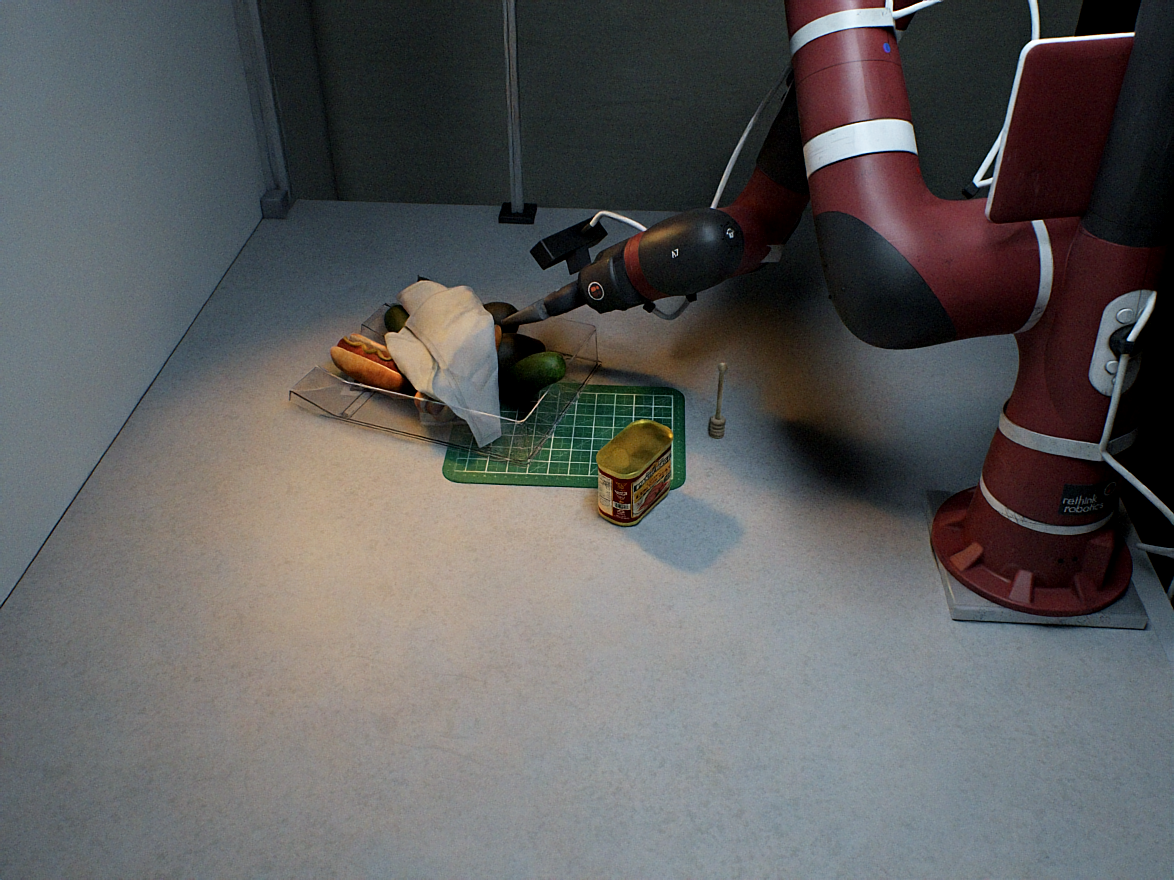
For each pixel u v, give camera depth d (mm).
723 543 1316
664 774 1062
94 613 1226
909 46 2435
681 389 1566
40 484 1301
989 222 1085
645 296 1397
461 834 1011
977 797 1043
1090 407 1106
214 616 1222
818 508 1366
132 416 1513
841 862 990
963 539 1277
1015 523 1196
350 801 1038
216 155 1769
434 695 1136
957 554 1252
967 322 1095
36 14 1256
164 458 1441
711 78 2502
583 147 2615
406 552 1303
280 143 1941
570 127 2589
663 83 2516
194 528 1335
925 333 1094
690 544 1314
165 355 1615
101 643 1191
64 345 1341
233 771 1064
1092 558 1198
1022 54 956
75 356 1367
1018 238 1080
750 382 1580
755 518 1351
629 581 1266
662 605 1236
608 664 1169
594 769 1066
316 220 1975
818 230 1124
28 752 1081
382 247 1896
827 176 1100
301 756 1077
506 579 1268
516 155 1914
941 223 1078
